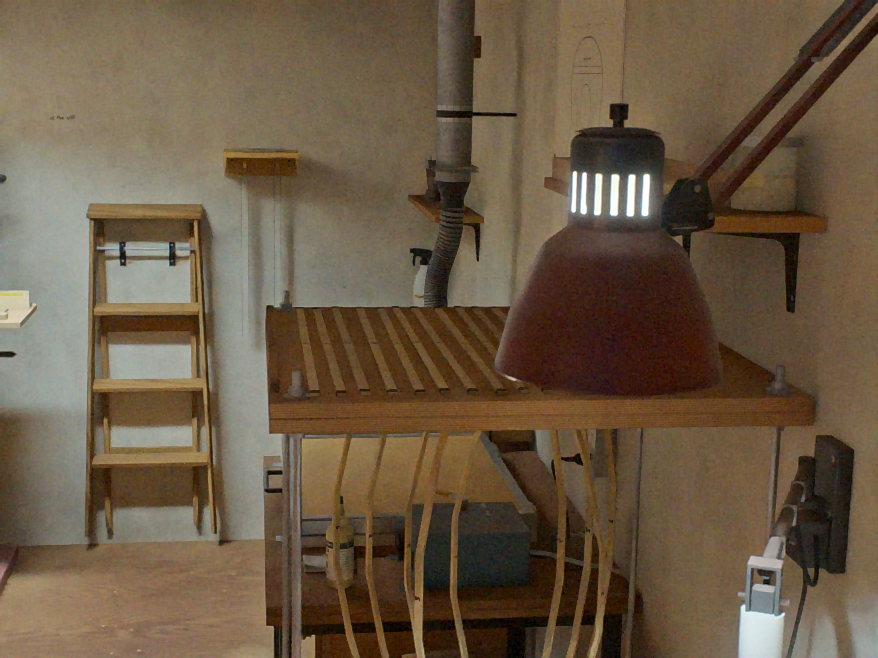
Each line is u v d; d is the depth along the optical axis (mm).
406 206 5194
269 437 5291
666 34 2430
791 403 1766
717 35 2163
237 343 5207
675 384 947
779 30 1909
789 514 1494
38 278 5065
